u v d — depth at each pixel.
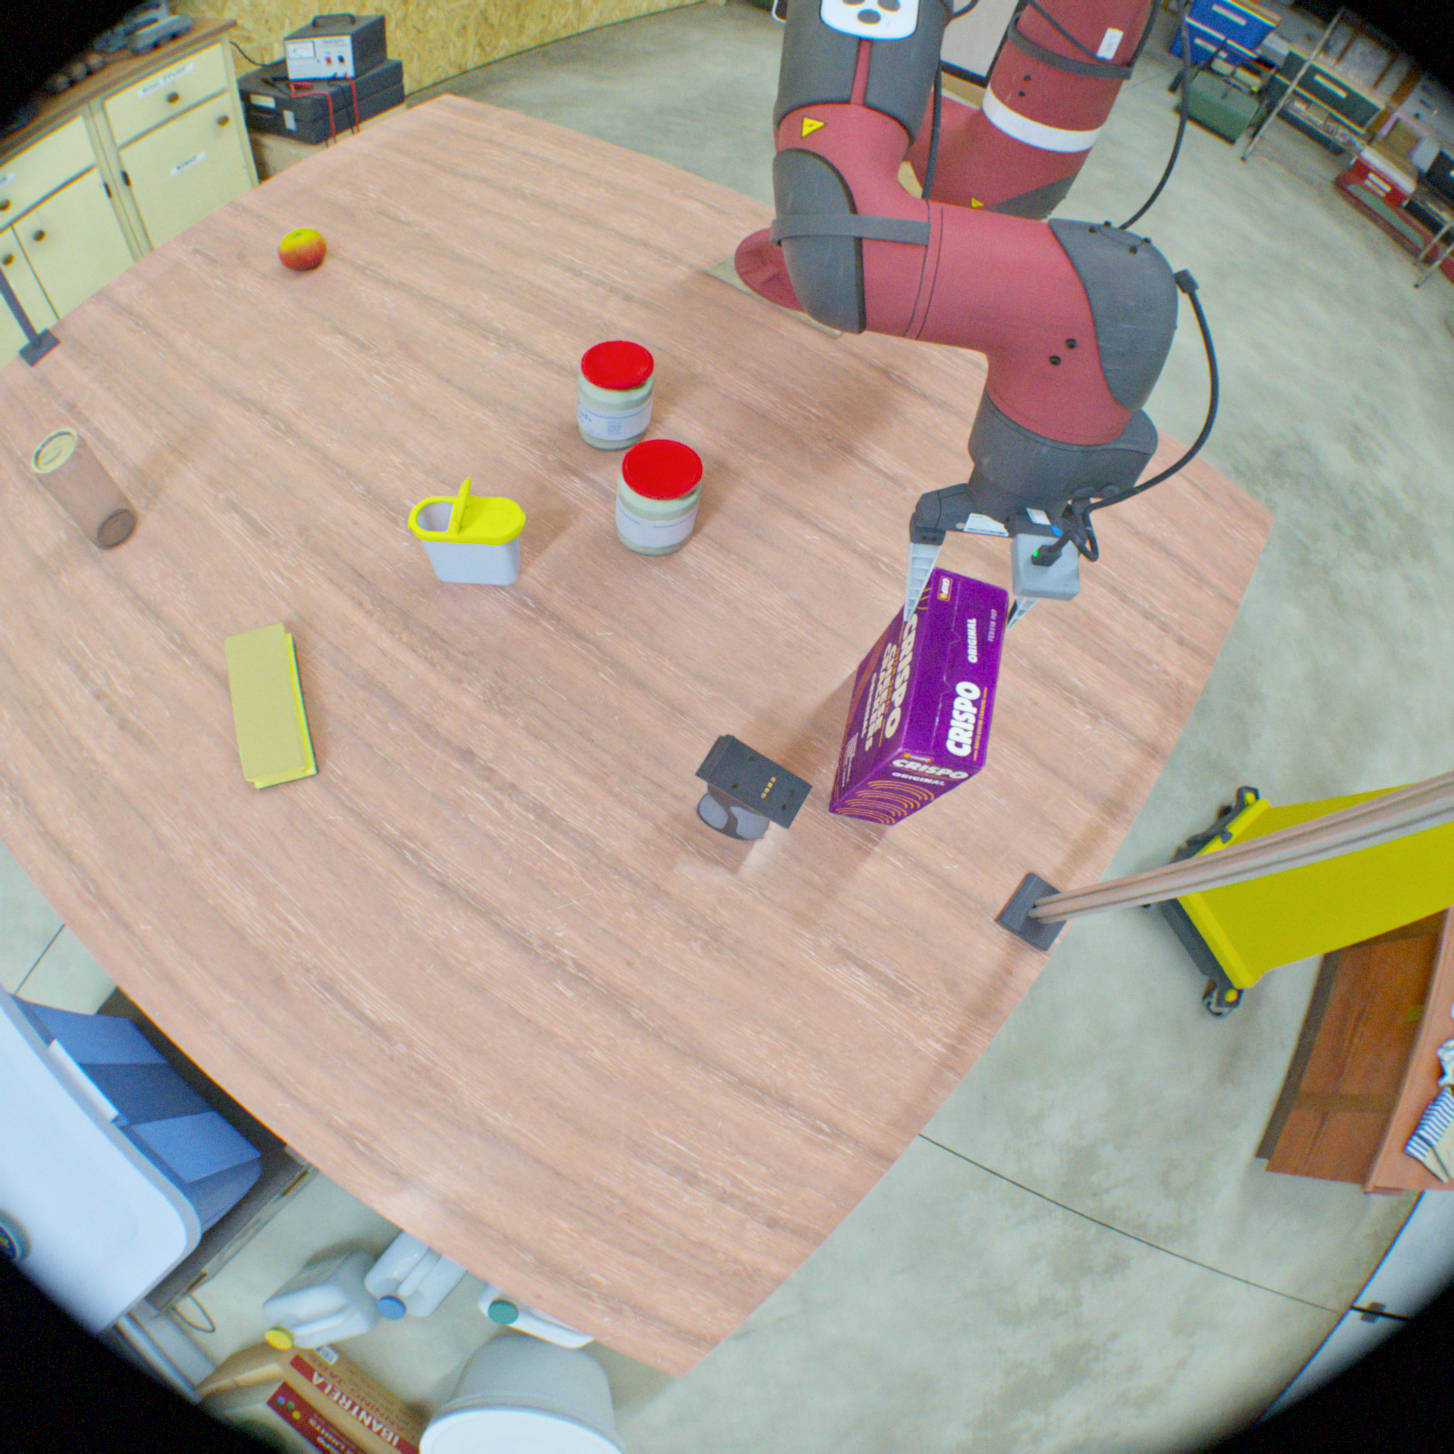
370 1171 0.594
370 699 0.757
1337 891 1.147
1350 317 2.665
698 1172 0.640
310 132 1.515
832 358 0.992
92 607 0.741
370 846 0.708
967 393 1.003
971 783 0.811
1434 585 2.110
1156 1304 1.232
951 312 0.375
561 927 0.708
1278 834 0.449
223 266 0.945
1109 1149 1.377
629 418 0.831
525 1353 1.015
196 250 0.955
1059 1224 1.305
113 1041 0.832
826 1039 0.702
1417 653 1.980
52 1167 0.542
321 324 0.918
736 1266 0.607
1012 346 0.391
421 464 0.857
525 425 0.893
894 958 0.738
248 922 0.661
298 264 0.919
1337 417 2.322
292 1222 1.117
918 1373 1.144
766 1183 0.643
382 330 0.923
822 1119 0.673
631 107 2.398
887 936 0.744
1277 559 1.992
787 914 0.740
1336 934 1.175
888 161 0.357
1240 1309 1.224
